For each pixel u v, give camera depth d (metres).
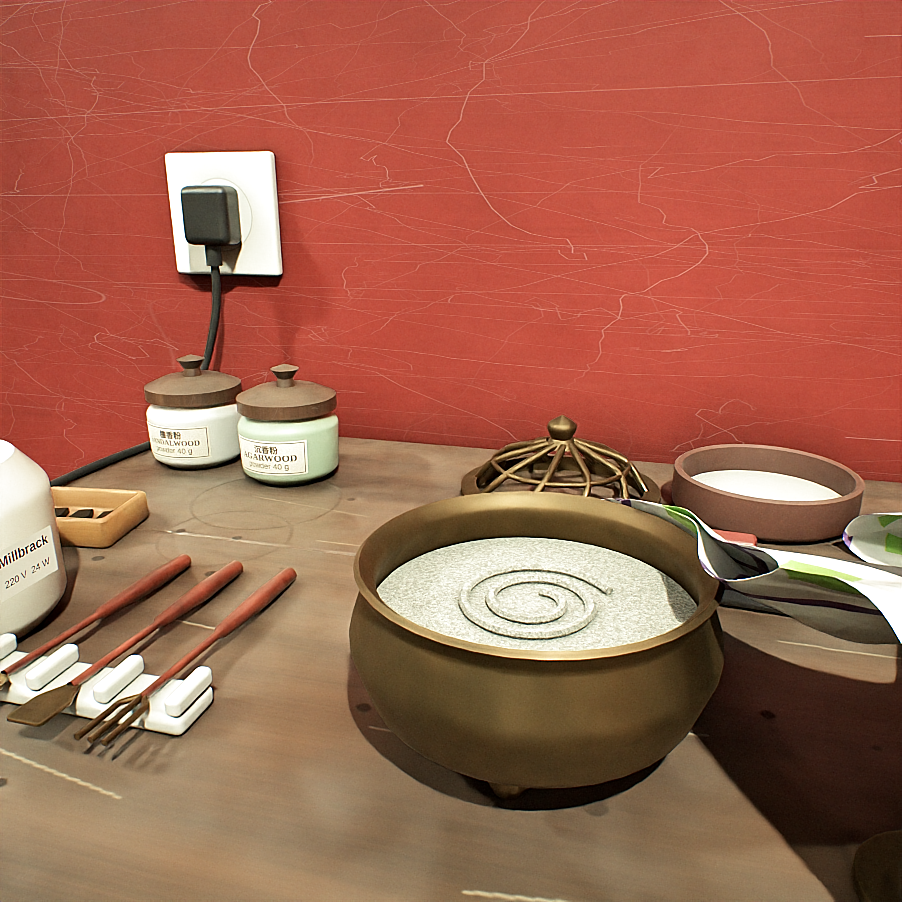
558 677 0.200
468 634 0.238
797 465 0.474
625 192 0.489
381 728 0.266
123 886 0.205
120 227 0.591
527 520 0.302
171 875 0.208
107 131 0.570
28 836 0.221
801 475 0.473
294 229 0.555
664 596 0.261
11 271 0.630
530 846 0.217
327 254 0.554
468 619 0.247
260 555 0.394
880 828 0.223
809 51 0.441
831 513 0.398
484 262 0.526
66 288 0.621
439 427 0.572
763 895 0.202
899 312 0.469
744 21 0.444
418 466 0.524
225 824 0.225
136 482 0.496
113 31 0.546
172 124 0.555
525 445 0.469
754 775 0.244
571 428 0.447
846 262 0.468
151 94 0.552
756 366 0.500
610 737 0.202
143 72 0.549
